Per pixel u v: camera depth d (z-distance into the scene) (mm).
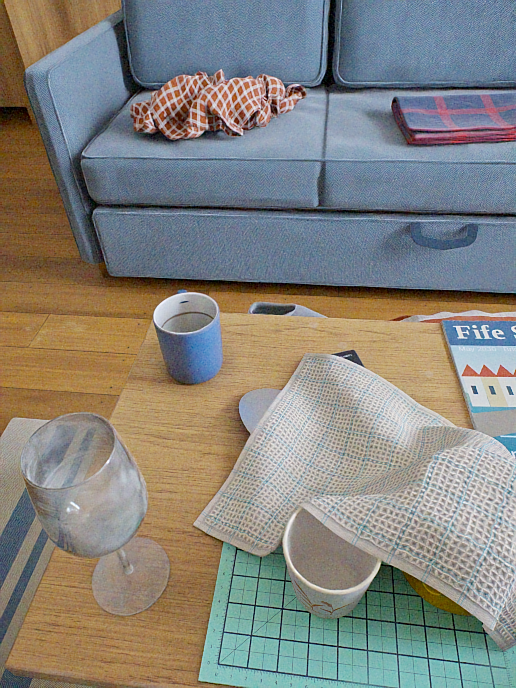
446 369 685
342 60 1456
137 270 1495
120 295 1547
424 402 645
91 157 1274
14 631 858
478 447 457
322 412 636
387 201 1243
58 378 1300
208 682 431
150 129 1270
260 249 1390
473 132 1195
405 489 434
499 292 1387
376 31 1387
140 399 668
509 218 1262
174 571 501
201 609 474
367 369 660
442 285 1394
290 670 433
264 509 520
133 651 451
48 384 1285
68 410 1219
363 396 620
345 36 1417
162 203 1333
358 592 404
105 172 1286
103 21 1511
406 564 402
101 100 1436
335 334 745
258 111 1269
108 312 1489
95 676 438
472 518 405
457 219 1272
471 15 1351
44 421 1193
